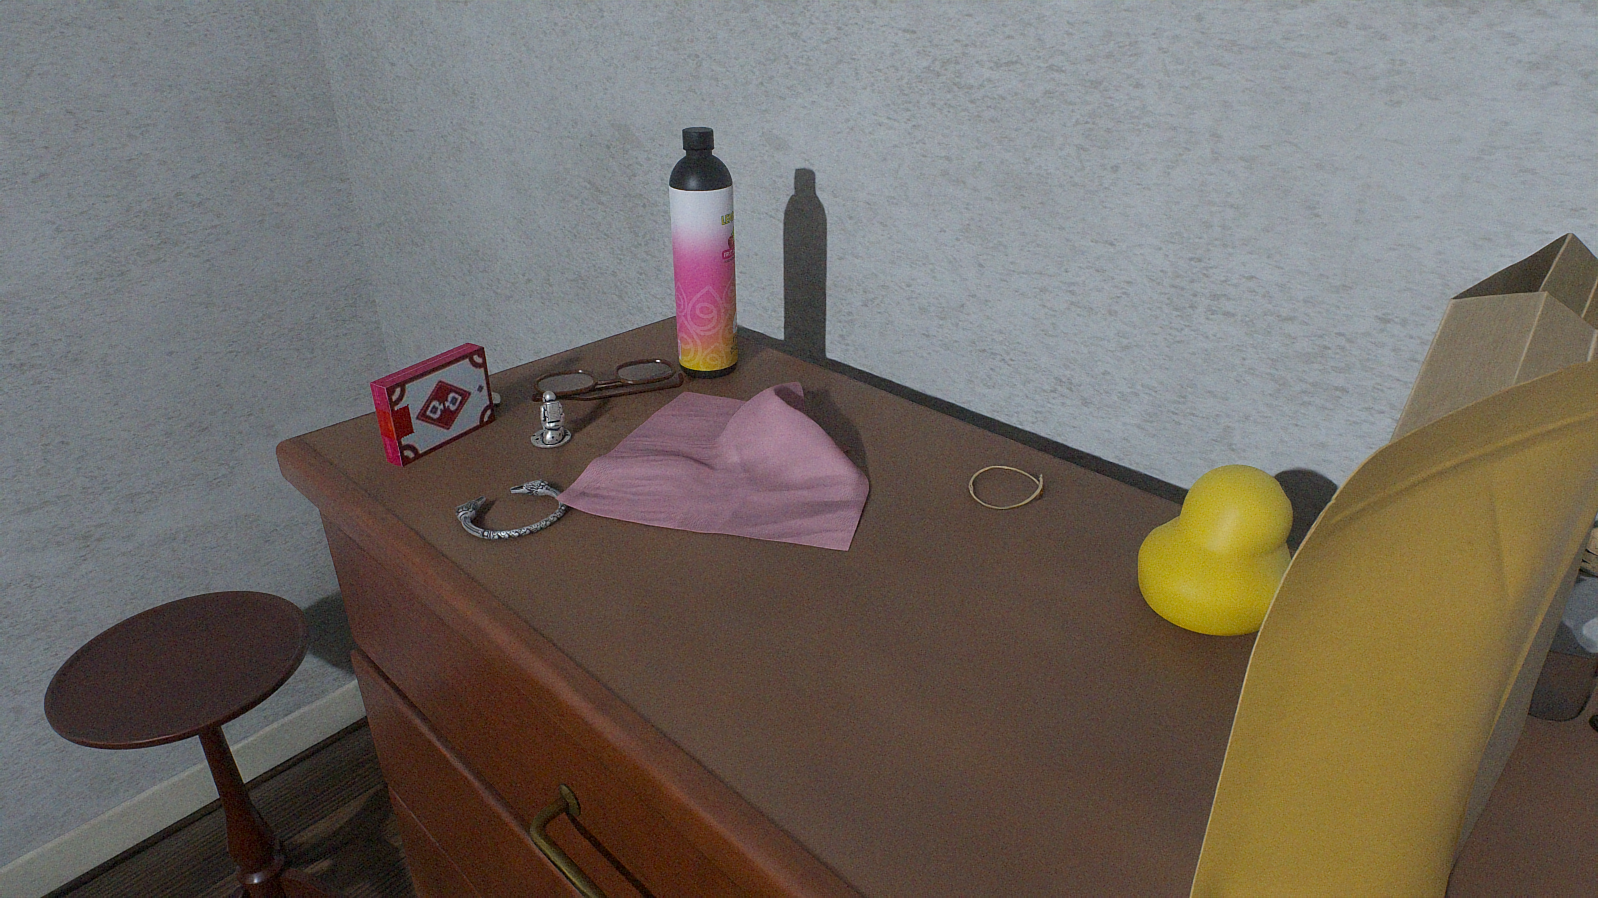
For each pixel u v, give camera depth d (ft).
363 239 5.681
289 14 5.040
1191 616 1.825
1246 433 2.646
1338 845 0.984
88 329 4.811
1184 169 2.508
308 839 5.820
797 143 3.311
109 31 4.510
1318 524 0.748
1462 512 0.864
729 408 2.726
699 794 1.537
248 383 5.458
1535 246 2.088
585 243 4.291
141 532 5.283
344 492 2.350
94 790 5.521
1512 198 2.085
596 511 2.253
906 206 3.111
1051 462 2.467
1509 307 1.161
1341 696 0.893
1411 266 2.252
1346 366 2.420
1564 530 0.964
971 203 2.952
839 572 2.055
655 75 3.640
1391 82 2.153
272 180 5.225
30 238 4.529
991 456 2.496
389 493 2.344
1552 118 1.995
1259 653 0.842
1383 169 2.221
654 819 1.766
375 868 5.641
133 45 4.593
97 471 5.034
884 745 1.625
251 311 5.352
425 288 5.398
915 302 3.222
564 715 1.770
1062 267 2.830
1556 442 0.917
